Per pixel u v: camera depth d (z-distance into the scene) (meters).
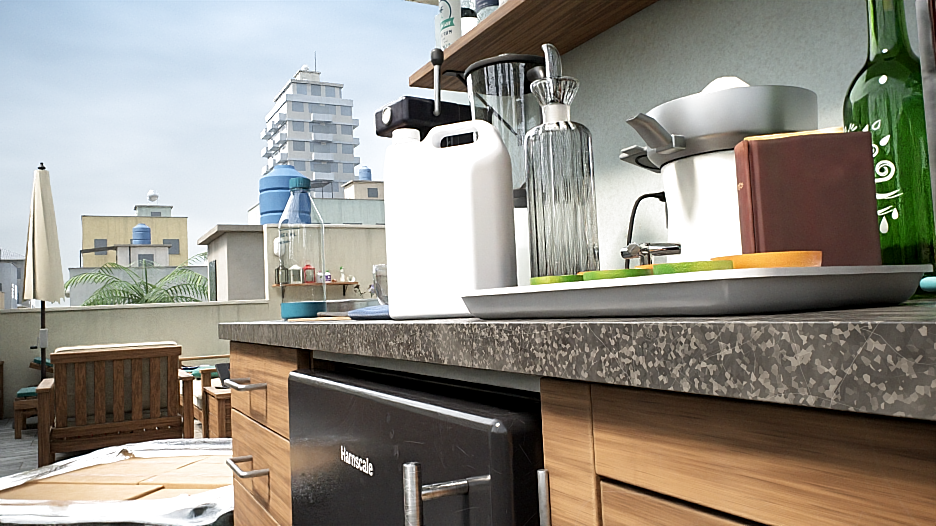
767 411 0.293
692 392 0.302
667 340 0.315
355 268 9.109
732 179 0.699
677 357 0.310
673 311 0.376
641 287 0.387
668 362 0.314
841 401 0.242
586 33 1.329
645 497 0.364
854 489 0.260
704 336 0.296
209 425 4.245
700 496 0.326
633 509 0.372
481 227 0.670
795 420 0.282
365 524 0.663
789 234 0.535
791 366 0.259
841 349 0.242
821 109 0.942
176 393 4.204
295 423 0.884
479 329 0.466
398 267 0.698
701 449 0.325
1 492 1.824
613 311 0.414
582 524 0.404
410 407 0.571
